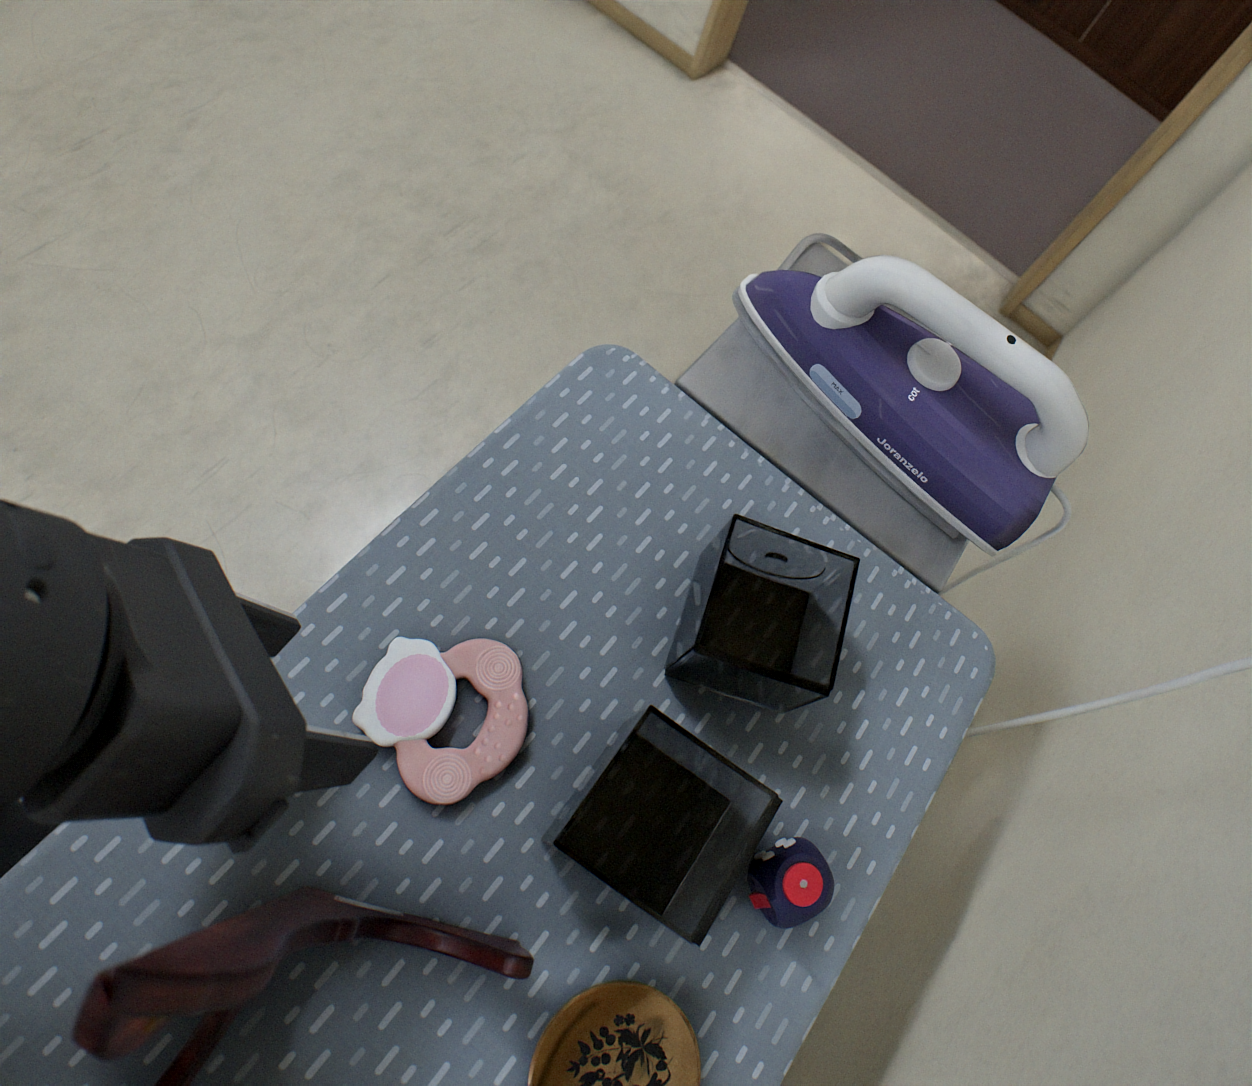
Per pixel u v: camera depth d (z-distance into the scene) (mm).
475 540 458
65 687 180
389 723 375
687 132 1944
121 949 294
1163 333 1221
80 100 1449
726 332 616
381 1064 303
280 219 1460
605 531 487
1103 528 919
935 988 538
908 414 550
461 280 1521
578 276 1614
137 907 305
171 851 322
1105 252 1689
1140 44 2643
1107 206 1615
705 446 543
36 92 1424
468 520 463
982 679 506
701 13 1929
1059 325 1868
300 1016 303
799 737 451
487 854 367
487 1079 312
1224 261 1179
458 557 449
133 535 1078
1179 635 623
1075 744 638
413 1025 315
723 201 1854
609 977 351
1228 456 763
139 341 1240
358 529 1204
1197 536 711
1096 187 2378
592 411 530
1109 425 1158
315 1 1806
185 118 1510
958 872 638
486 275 1545
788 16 2360
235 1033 292
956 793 751
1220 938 372
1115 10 2626
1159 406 1029
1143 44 2638
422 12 1897
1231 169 1431
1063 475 1187
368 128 1649
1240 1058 312
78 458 1106
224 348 1287
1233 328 974
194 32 1639
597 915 366
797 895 368
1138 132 2657
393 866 350
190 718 213
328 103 1651
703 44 1969
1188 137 1446
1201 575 658
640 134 1891
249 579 1105
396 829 360
